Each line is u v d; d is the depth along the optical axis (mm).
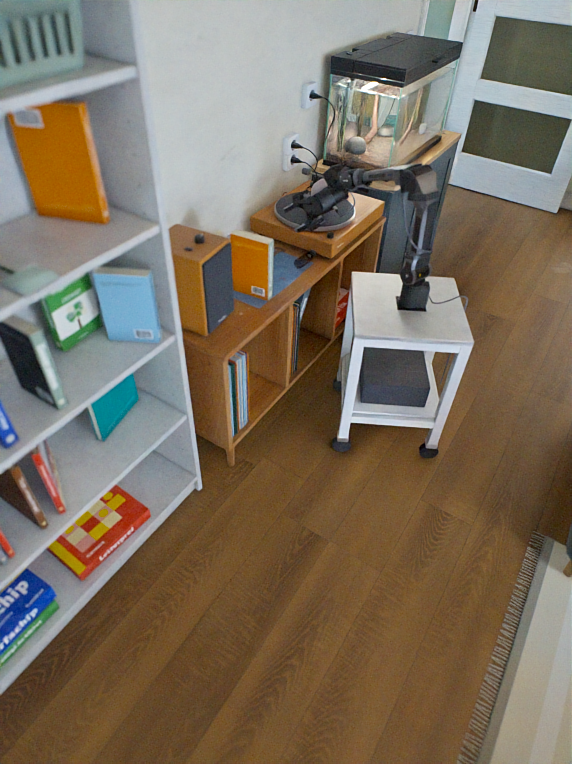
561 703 1388
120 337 1334
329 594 1591
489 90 3401
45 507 1329
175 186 1596
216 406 1610
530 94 3282
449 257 3106
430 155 2340
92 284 1423
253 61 1672
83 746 1292
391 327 1630
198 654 1455
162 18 1319
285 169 2060
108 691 1381
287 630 1509
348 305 1925
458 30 3353
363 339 1611
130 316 1285
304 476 1909
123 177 1134
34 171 1095
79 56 898
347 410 1831
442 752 1305
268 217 1902
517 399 2238
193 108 1531
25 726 1318
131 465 1437
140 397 1625
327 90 2120
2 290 951
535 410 2193
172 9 1333
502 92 3364
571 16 2962
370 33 2231
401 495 1861
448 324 1650
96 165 1068
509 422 2138
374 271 2265
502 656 1475
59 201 1131
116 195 1181
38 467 1184
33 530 1281
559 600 1593
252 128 1804
